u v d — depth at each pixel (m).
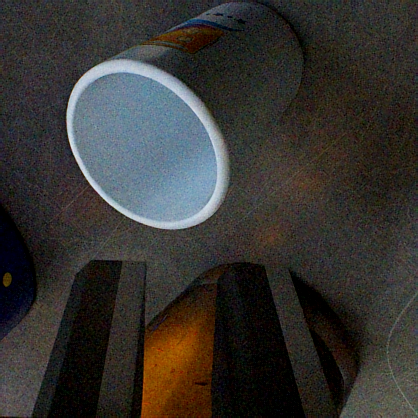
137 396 0.104
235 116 0.229
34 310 0.395
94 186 0.250
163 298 0.352
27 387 0.428
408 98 0.261
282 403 0.086
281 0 0.264
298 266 0.312
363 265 0.299
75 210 0.350
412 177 0.274
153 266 0.346
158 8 0.285
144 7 0.287
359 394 0.330
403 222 0.284
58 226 0.359
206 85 0.225
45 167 0.345
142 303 0.112
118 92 0.253
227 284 0.119
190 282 0.341
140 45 0.236
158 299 0.354
